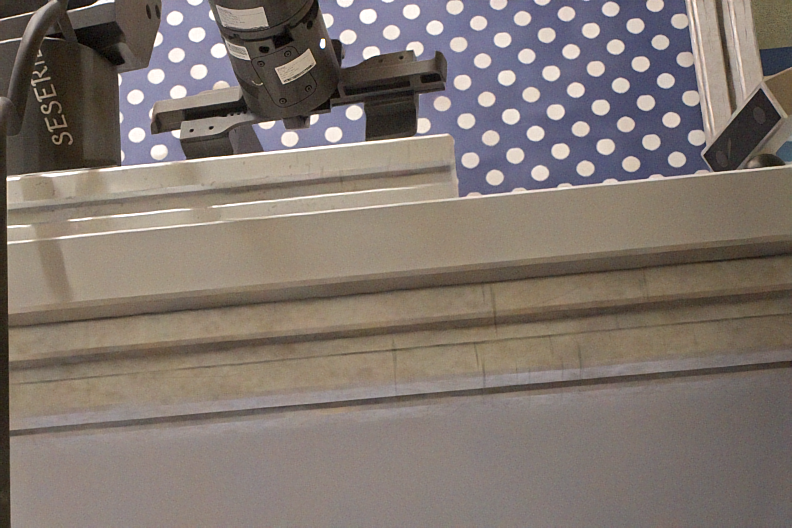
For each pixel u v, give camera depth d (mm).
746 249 714
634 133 1594
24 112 772
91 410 729
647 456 888
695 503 943
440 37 1644
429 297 728
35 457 859
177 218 753
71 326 741
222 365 729
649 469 902
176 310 739
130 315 741
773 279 714
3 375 692
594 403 832
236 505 921
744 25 1571
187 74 1661
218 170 758
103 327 739
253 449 862
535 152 1599
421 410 741
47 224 758
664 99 1601
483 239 722
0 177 718
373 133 1262
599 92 1610
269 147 1629
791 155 2131
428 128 1617
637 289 719
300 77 1237
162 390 728
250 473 886
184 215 753
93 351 737
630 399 830
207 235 735
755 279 715
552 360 714
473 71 1630
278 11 1202
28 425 738
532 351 716
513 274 724
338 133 1626
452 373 717
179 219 752
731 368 727
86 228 756
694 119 1592
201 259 732
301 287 727
